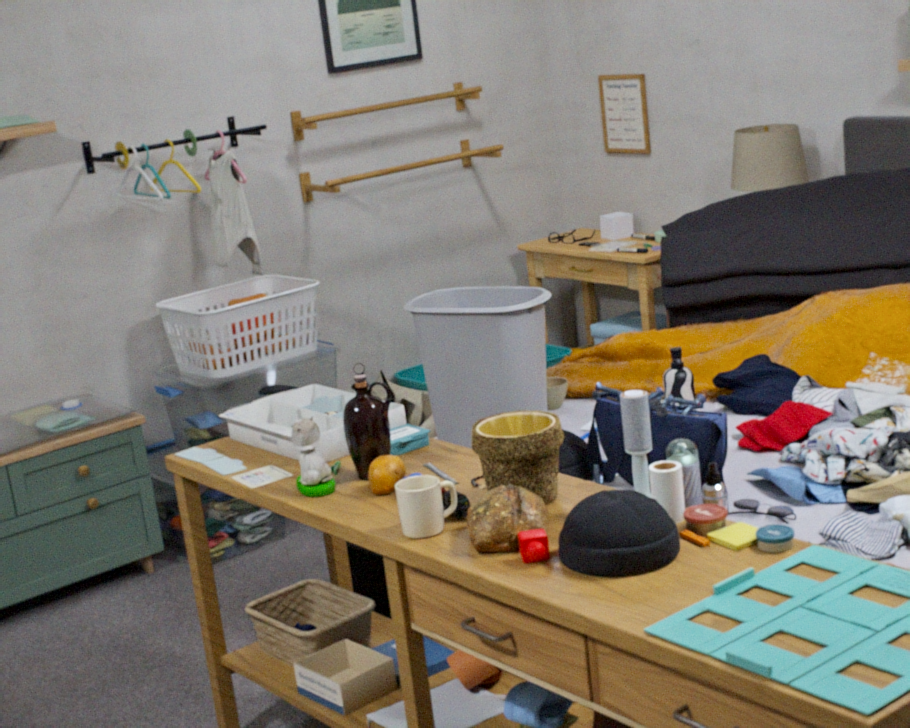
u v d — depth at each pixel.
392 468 2.952
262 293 4.915
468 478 3.006
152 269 5.040
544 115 6.025
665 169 5.651
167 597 4.525
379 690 3.208
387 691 3.223
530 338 3.514
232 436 3.452
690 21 5.368
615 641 2.275
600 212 5.992
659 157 5.659
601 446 3.314
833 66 4.935
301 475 3.030
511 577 2.497
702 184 5.523
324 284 5.478
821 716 1.973
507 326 3.475
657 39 5.514
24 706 3.919
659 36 5.503
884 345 3.716
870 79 4.835
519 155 5.972
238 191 4.900
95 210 4.883
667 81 5.529
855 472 3.068
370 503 2.930
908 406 3.304
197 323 4.676
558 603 2.374
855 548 2.799
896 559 2.773
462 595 2.612
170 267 5.080
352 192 5.499
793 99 5.098
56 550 4.474
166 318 4.824
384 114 5.540
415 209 5.688
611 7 5.656
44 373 4.851
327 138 5.400
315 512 2.916
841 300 3.842
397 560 2.715
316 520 2.913
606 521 2.455
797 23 5.004
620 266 5.469
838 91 4.945
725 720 2.155
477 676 3.159
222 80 5.106
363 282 5.585
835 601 2.250
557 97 6.017
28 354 4.808
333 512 2.904
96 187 4.875
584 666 2.386
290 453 3.264
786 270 4.182
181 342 4.940
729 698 2.136
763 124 5.227
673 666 2.183
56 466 4.438
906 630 2.132
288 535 4.920
